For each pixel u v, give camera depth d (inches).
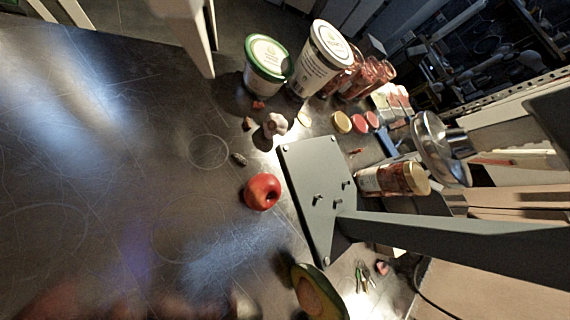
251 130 11.17
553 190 19.42
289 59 11.49
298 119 14.02
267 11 81.50
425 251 6.95
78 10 10.67
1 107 5.89
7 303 4.68
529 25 88.79
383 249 12.94
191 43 2.67
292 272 8.78
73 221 5.82
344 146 16.28
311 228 10.34
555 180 20.47
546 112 3.77
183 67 10.20
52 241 5.44
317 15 101.77
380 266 12.40
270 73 9.79
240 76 12.40
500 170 24.09
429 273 12.81
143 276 6.22
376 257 13.07
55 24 7.58
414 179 10.54
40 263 5.18
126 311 5.72
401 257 14.72
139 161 7.40
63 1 9.93
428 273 12.74
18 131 5.89
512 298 10.14
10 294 4.75
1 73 6.18
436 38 113.55
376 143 20.10
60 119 6.56
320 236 10.48
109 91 7.75
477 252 5.53
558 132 3.70
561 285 4.26
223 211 8.46
